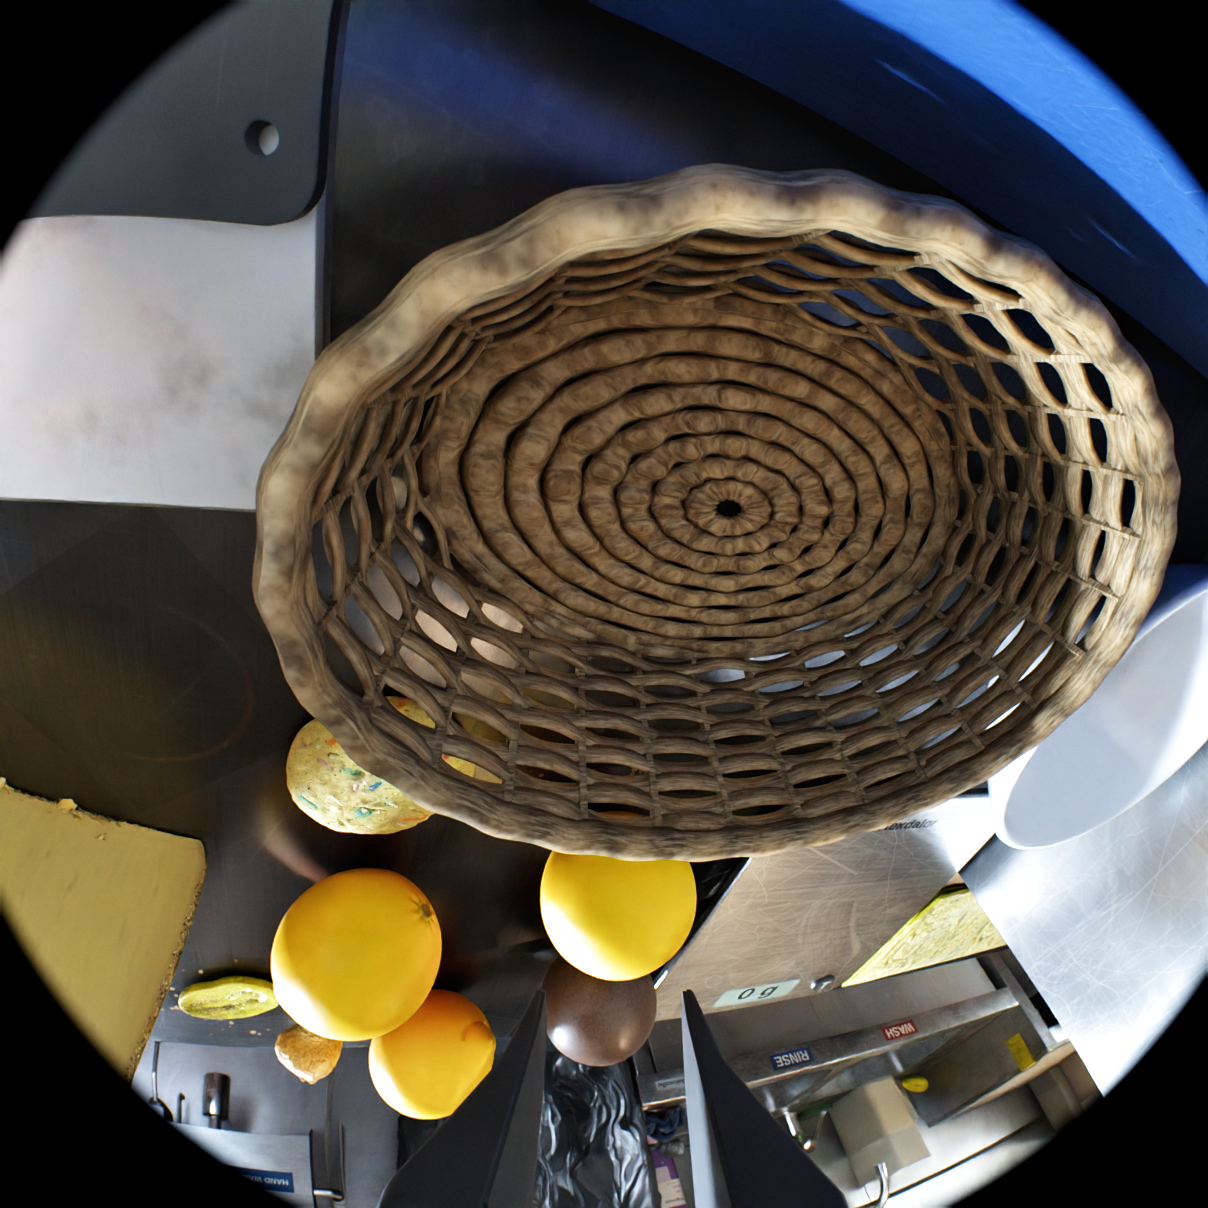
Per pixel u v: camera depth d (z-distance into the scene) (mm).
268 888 234
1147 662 263
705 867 301
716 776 186
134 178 91
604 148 127
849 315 140
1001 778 212
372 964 195
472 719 209
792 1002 1352
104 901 171
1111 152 80
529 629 179
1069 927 302
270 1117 1218
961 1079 1578
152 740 182
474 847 248
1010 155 104
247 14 81
